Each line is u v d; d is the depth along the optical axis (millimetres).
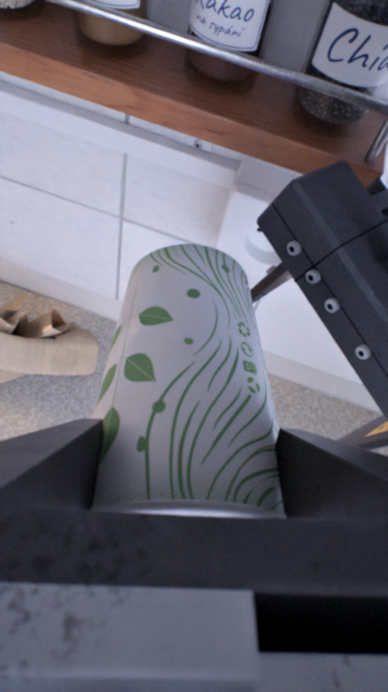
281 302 491
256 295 256
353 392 570
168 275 184
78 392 528
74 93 282
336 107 264
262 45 276
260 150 277
